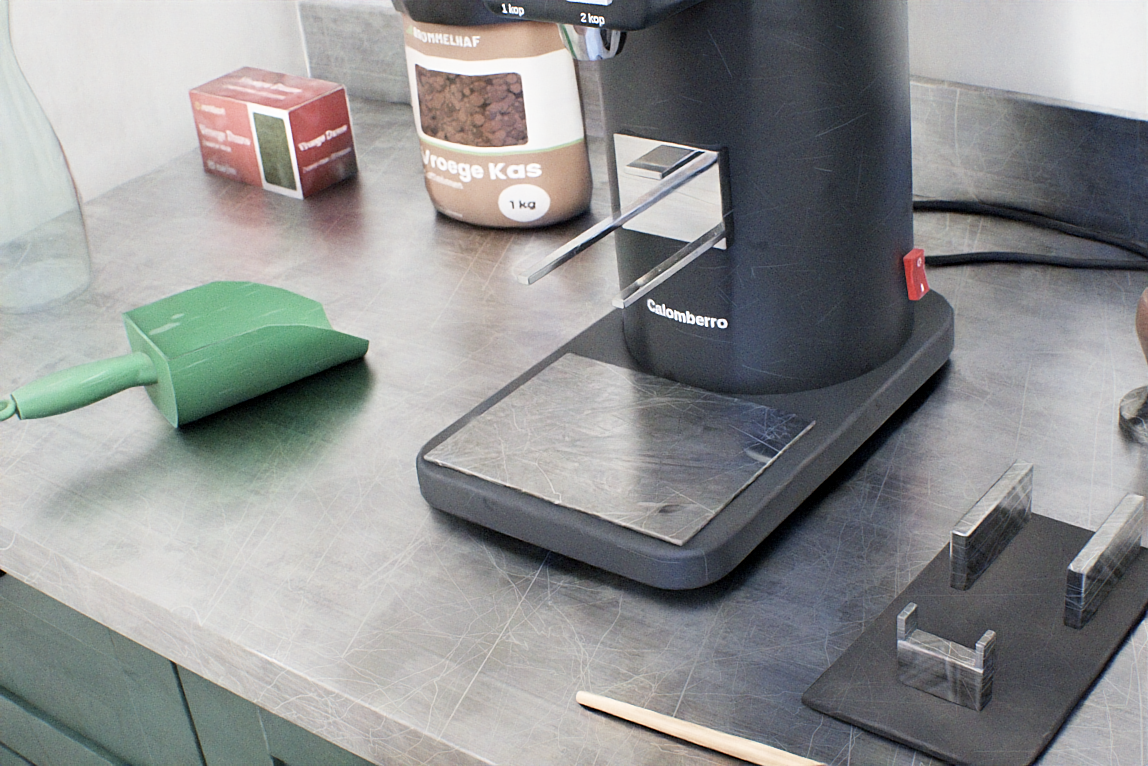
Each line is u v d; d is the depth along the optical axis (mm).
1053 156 1130
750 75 836
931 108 1175
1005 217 1170
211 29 1489
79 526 940
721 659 778
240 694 852
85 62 1384
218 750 961
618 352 989
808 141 855
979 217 1174
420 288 1166
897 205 910
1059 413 933
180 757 1001
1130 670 734
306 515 925
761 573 834
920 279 939
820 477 880
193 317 1080
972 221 1169
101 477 986
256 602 857
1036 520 835
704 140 860
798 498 864
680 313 923
